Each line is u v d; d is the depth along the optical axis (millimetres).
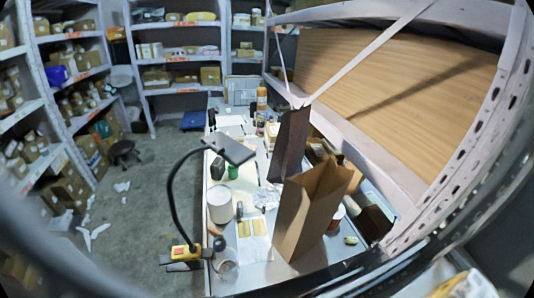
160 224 1368
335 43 734
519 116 124
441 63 337
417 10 274
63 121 1159
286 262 438
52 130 1104
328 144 1184
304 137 644
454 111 328
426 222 320
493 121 186
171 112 2989
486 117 197
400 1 306
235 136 974
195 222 1431
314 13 655
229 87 1296
